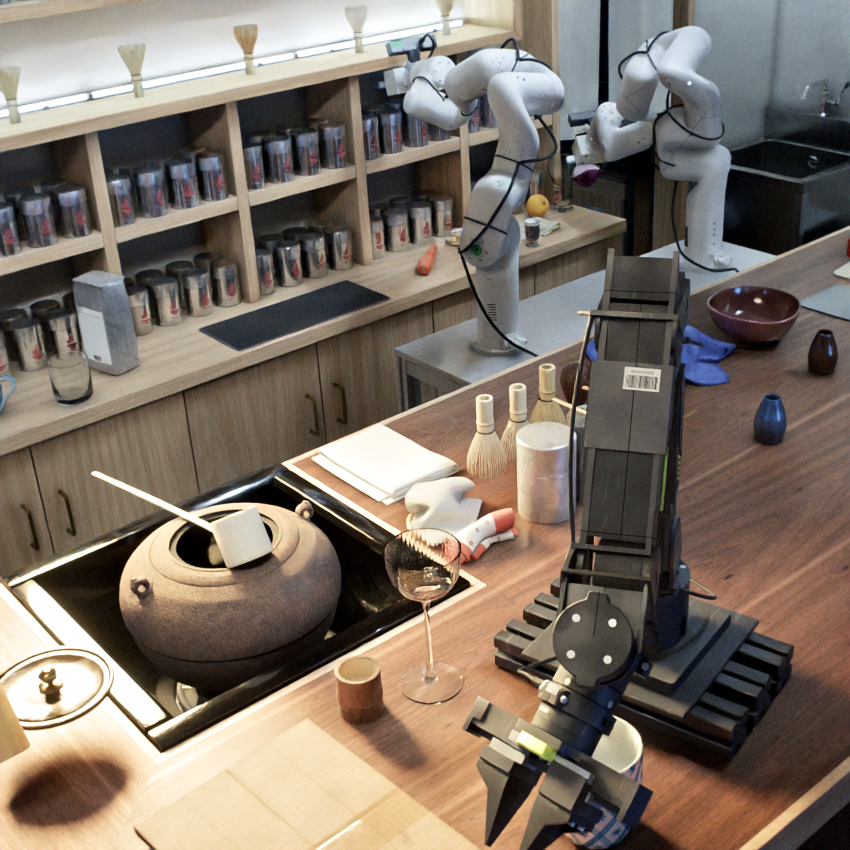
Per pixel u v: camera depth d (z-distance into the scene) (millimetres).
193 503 1667
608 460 1013
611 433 1010
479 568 1500
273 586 1391
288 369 2835
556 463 1541
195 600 1374
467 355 2693
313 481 1715
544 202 3438
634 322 1013
